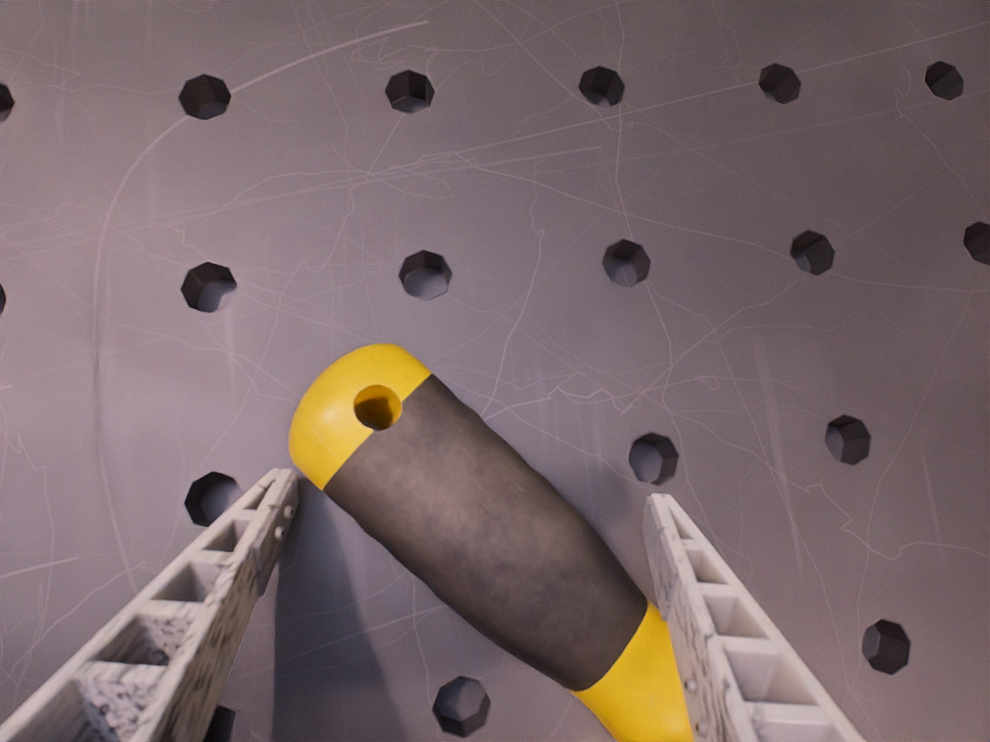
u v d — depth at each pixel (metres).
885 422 0.178
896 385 0.180
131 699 0.099
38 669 0.146
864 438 0.180
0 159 0.166
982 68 0.203
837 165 0.191
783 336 0.179
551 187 0.180
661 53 0.192
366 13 0.184
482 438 0.138
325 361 0.165
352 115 0.178
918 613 0.169
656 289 0.178
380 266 0.171
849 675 0.164
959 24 0.206
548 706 0.156
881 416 0.178
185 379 0.161
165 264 0.165
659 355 0.175
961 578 0.172
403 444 0.132
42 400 0.156
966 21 0.206
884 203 0.191
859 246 0.187
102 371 0.159
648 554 0.148
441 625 0.156
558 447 0.167
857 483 0.174
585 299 0.175
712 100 0.191
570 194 0.181
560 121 0.184
